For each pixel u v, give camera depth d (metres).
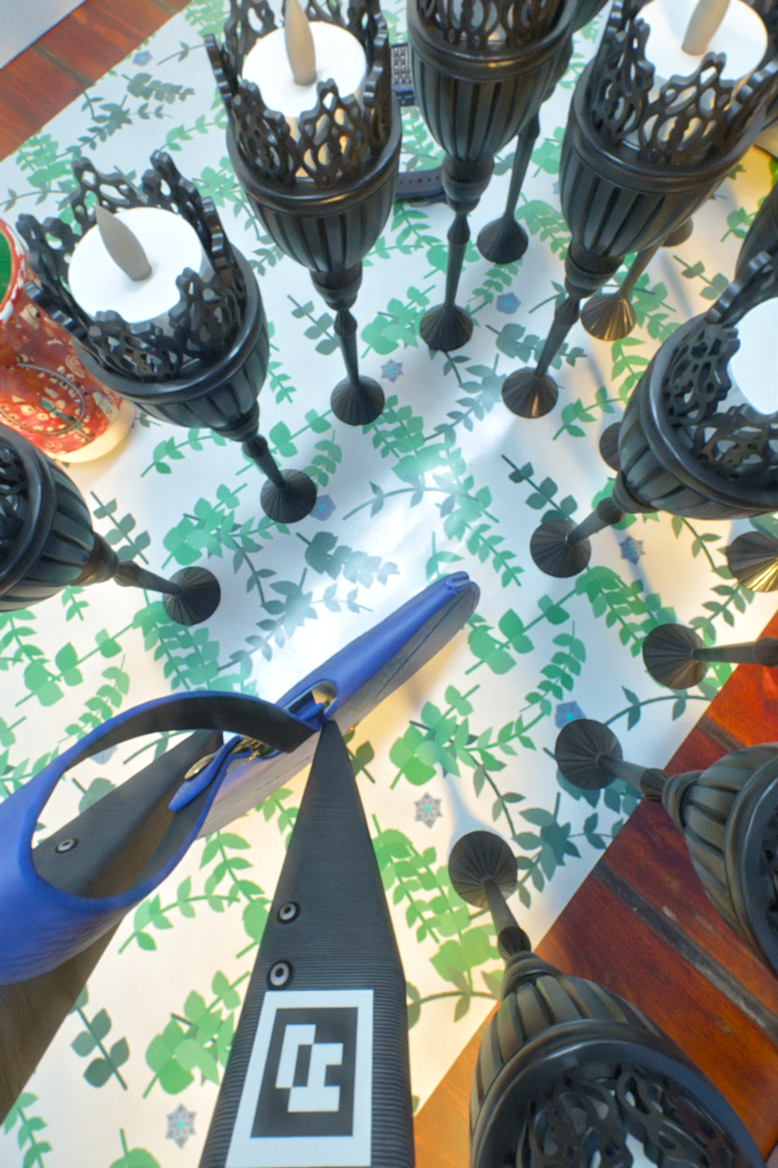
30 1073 0.058
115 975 0.193
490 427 0.236
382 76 0.102
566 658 0.210
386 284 0.258
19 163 0.291
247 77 0.108
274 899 0.066
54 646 0.224
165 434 0.245
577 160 0.120
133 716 0.053
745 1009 0.180
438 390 0.242
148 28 0.313
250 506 0.234
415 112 0.283
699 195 0.117
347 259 0.139
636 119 0.105
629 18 0.111
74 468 0.244
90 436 0.221
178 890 0.198
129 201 0.104
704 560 0.216
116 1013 0.190
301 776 0.205
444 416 0.239
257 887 0.197
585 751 0.191
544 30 0.121
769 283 0.091
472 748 0.204
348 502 0.232
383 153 0.116
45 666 0.222
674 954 0.185
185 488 0.238
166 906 0.197
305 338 0.253
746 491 0.093
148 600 0.226
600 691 0.206
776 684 0.204
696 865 0.096
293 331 0.255
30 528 0.100
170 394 0.106
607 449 0.226
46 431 0.205
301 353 0.251
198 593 0.216
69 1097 0.185
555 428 0.234
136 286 0.099
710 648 0.181
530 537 0.223
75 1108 0.184
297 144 0.111
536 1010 0.085
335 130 0.105
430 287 0.256
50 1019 0.061
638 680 0.206
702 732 0.202
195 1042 0.186
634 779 0.153
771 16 0.105
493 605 0.217
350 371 0.214
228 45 0.109
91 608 0.227
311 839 0.078
